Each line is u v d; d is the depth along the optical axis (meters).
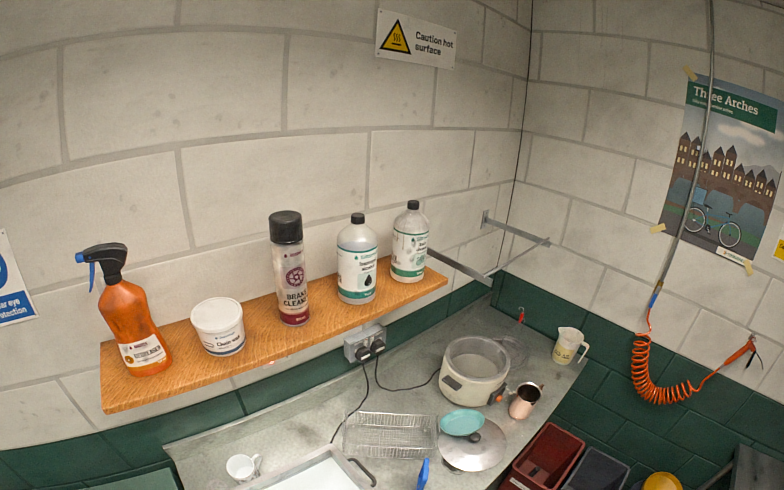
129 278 0.503
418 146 0.909
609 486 1.017
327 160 0.735
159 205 0.514
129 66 0.391
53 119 0.322
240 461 0.683
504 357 1.034
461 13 0.837
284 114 0.629
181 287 0.588
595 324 1.160
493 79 1.038
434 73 0.856
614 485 0.969
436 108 0.905
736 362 0.647
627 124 0.925
